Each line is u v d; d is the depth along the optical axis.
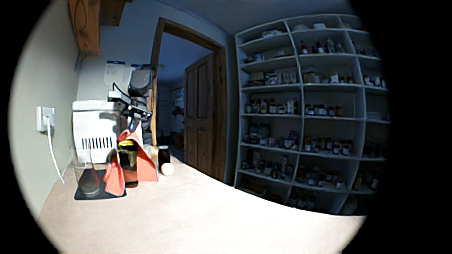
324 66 0.712
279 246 0.093
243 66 1.298
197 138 1.841
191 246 0.130
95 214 0.142
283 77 1.087
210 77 1.525
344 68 0.491
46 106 0.142
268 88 1.128
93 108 0.373
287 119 1.171
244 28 1.279
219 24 1.265
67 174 0.229
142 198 0.262
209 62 1.526
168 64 2.722
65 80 0.287
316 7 0.373
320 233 0.065
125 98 0.334
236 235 0.151
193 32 1.068
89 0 0.110
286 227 0.133
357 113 0.403
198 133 1.824
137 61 0.767
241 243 0.128
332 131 0.717
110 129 0.432
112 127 0.438
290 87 0.948
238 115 1.694
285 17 0.806
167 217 0.206
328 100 0.744
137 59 0.764
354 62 0.293
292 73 0.986
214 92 1.521
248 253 0.101
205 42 1.245
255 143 1.267
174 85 4.752
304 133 1.003
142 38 0.756
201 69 1.695
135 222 0.169
